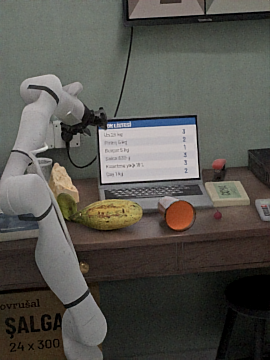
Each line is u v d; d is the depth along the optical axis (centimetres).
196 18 301.2
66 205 273.3
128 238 259.0
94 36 304.6
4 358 292.1
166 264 265.9
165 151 299.7
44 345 292.6
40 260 230.8
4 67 303.3
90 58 306.5
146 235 260.7
